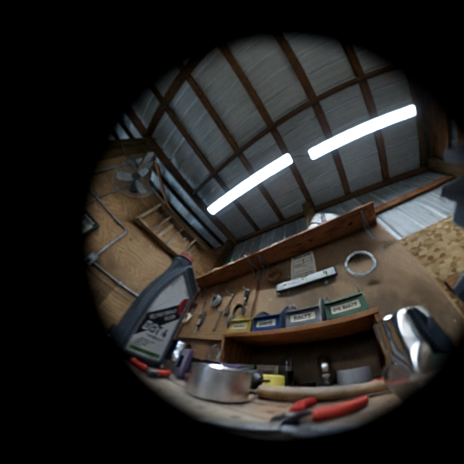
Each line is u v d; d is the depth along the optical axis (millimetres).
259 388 177
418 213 927
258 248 1981
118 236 891
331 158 1533
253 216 2323
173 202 2552
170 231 1472
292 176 1769
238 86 1102
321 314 434
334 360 441
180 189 2217
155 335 234
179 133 1481
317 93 1095
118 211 936
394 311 459
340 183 1736
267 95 1159
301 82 1012
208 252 1939
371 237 820
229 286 1259
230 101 1217
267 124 1342
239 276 1297
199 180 1974
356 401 93
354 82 869
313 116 1254
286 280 944
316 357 452
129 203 1063
